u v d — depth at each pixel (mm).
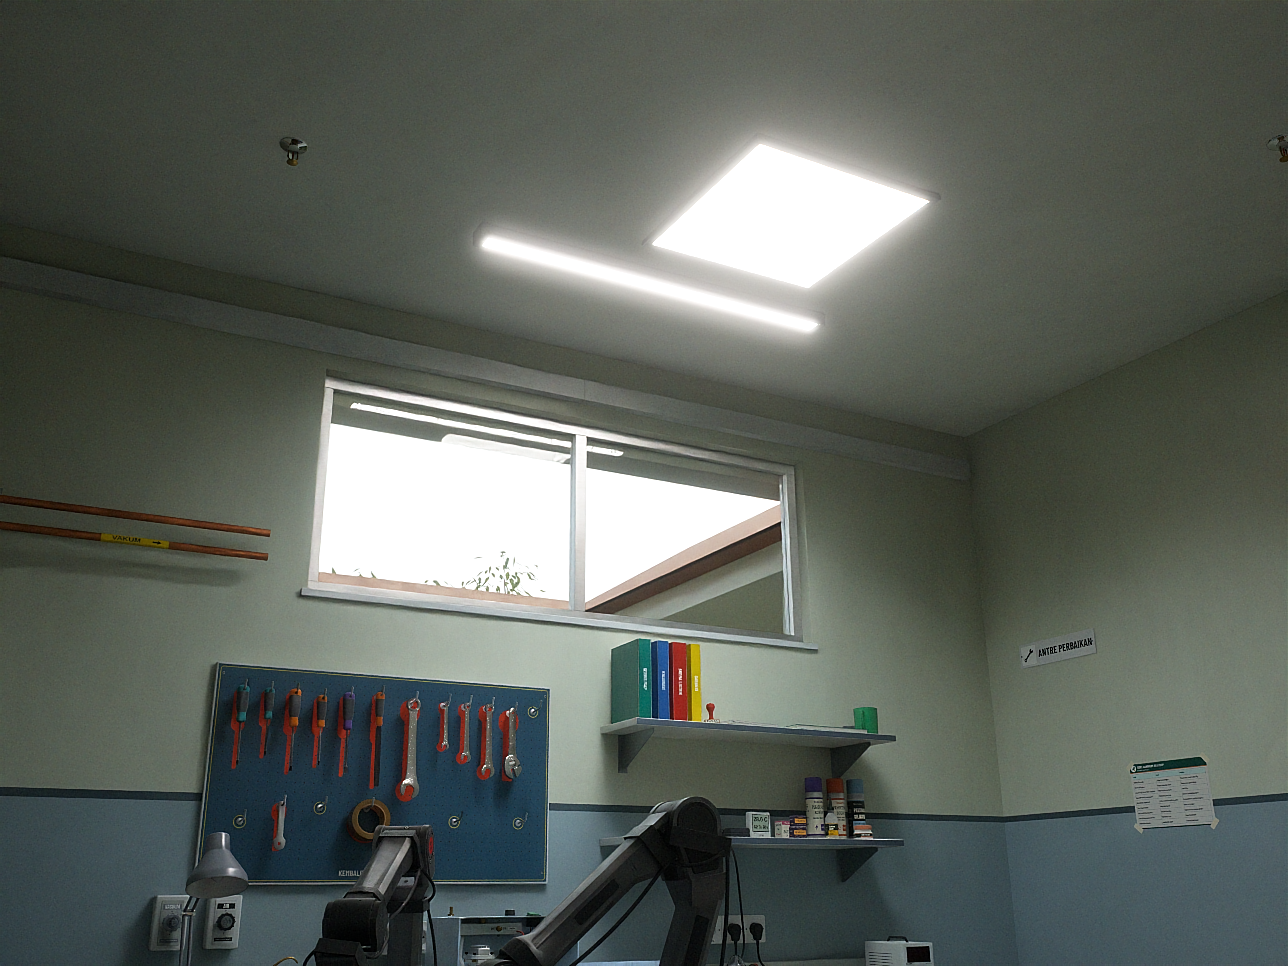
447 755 3517
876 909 4112
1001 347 4190
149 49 2682
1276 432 3768
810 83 2817
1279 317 3819
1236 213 3377
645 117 2934
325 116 2917
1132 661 4111
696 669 3800
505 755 3604
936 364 4319
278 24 2610
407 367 3829
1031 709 4472
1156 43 2697
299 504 3536
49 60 2713
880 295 3817
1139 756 4030
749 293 3796
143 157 3070
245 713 3233
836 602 4418
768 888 3930
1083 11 2597
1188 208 3349
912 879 4223
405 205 3295
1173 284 3768
